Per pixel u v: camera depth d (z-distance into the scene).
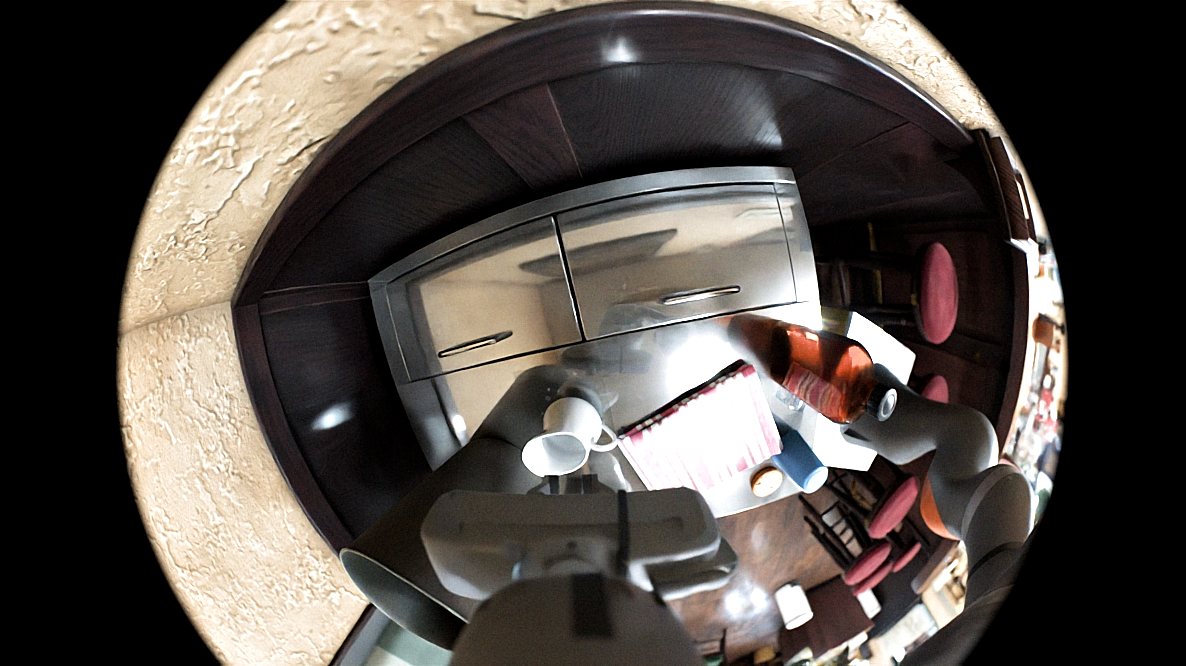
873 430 0.396
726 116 0.183
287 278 0.219
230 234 0.070
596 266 0.344
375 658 0.555
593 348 0.376
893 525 0.548
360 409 0.411
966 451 0.129
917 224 0.449
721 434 0.380
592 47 0.087
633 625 0.061
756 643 2.120
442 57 0.070
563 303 0.361
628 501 0.180
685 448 0.391
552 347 0.380
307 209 0.125
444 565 0.116
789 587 1.551
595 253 0.339
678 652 0.052
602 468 0.427
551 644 0.050
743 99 0.148
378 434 0.444
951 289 0.302
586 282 0.351
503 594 0.077
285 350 0.256
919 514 0.512
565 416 0.337
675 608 1.747
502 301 0.368
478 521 0.150
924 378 0.452
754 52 0.075
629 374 0.381
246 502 0.127
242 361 0.164
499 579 0.119
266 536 0.139
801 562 1.508
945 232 0.311
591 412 0.363
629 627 0.059
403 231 0.304
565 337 0.373
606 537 0.135
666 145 0.254
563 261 0.348
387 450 0.457
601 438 0.412
